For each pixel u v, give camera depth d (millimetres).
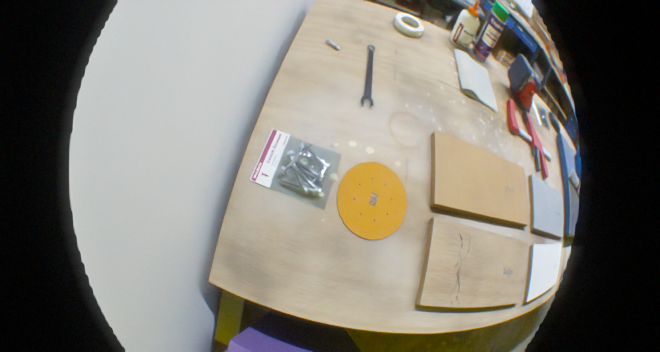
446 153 414
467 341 1003
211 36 263
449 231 359
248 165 401
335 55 511
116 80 119
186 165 288
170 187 254
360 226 373
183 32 200
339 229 371
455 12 1843
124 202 162
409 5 1590
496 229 380
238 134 455
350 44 530
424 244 367
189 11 193
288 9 534
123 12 83
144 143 188
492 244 350
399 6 1613
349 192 392
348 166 411
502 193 391
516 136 479
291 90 465
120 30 94
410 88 490
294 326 593
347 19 573
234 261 341
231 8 283
